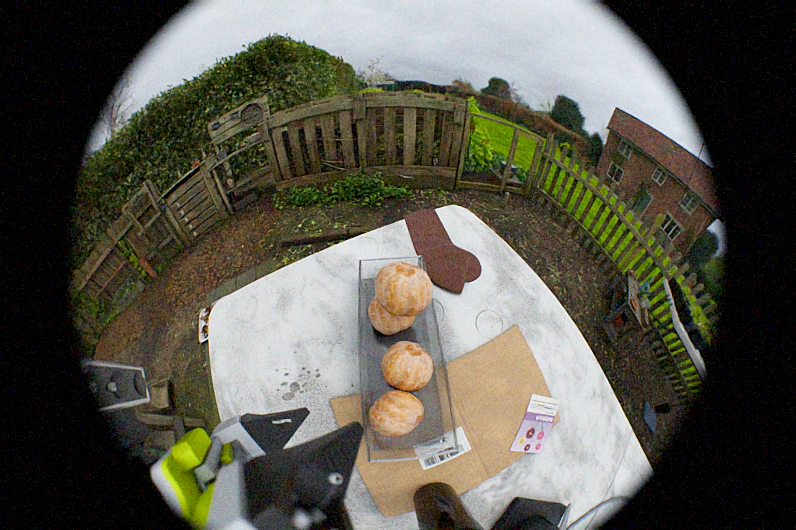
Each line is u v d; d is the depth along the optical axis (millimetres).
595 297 1060
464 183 1954
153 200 703
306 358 255
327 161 1641
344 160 1661
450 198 1888
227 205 1711
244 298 315
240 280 1211
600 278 1201
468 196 1940
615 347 674
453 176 1857
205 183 1276
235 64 790
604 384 147
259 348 253
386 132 1473
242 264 1328
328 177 1764
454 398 215
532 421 160
